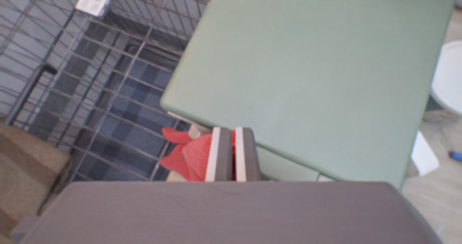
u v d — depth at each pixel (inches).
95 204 2.77
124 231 2.48
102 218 2.61
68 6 37.58
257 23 9.13
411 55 8.69
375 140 8.14
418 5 9.07
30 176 17.43
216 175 3.87
